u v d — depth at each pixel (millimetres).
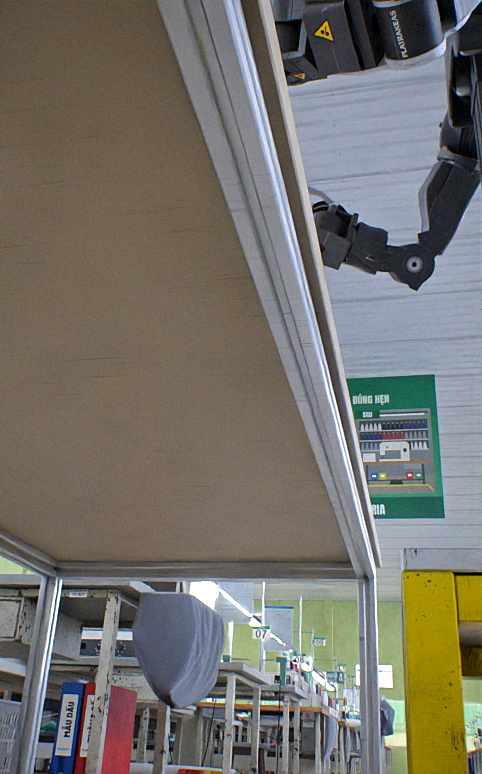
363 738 1334
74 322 703
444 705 474
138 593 2313
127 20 409
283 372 770
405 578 513
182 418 890
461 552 513
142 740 5131
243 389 810
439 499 8796
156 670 2165
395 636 22490
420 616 500
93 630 4028
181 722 8262
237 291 641
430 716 473
